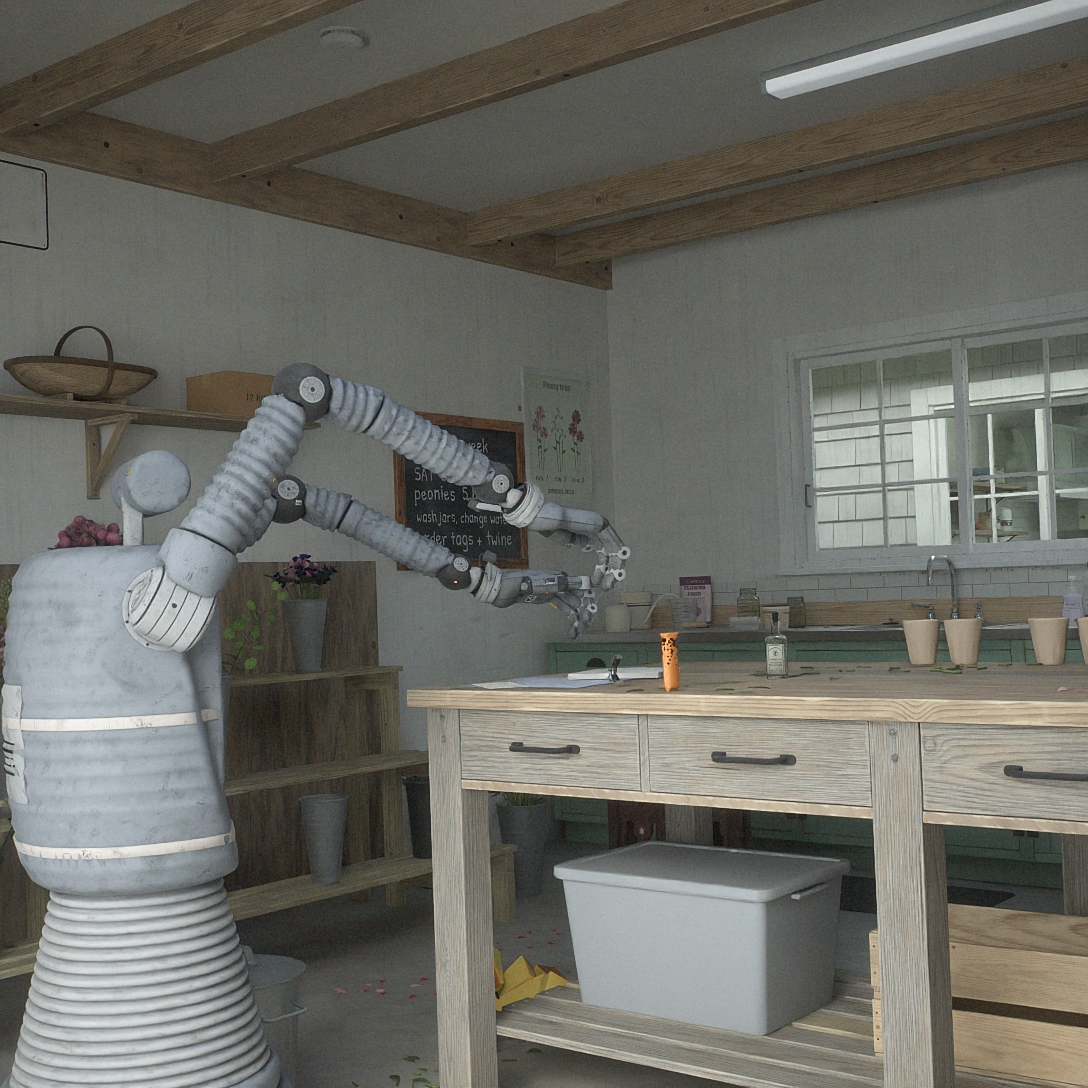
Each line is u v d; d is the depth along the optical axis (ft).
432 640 19.599
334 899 17.711
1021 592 18.882
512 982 12.452
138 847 8.328
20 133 14.871
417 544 10.774
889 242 20.051
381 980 13.846
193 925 8.696
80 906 8.540
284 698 17.531
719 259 21.746
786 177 19.169
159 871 8.411
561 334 22.093
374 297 19.049
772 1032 9.902
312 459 18.083
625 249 21.071
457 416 20.094
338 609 18.276
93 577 8.367
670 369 22.289
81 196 15.691
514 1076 10.995
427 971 14.159
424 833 15.595
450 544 19.919
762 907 9.748
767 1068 9.171
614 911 10.483
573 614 11.218
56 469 15.304
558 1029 10.143
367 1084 10.934
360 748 17.586
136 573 8.399
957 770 7.882
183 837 8.451
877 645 18.019
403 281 19.484
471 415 20.419
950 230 19.505
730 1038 9.804
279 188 17.703
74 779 8.282
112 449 15.327
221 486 8.323
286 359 17.830
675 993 10.213
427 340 19.793
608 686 9.835
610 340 22.992
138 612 8.061
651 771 9.123
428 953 14.870
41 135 15.205
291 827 17.523
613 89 15.554
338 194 18.461
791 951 10.053
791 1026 10.125
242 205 17.330
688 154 17.992
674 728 9.017
